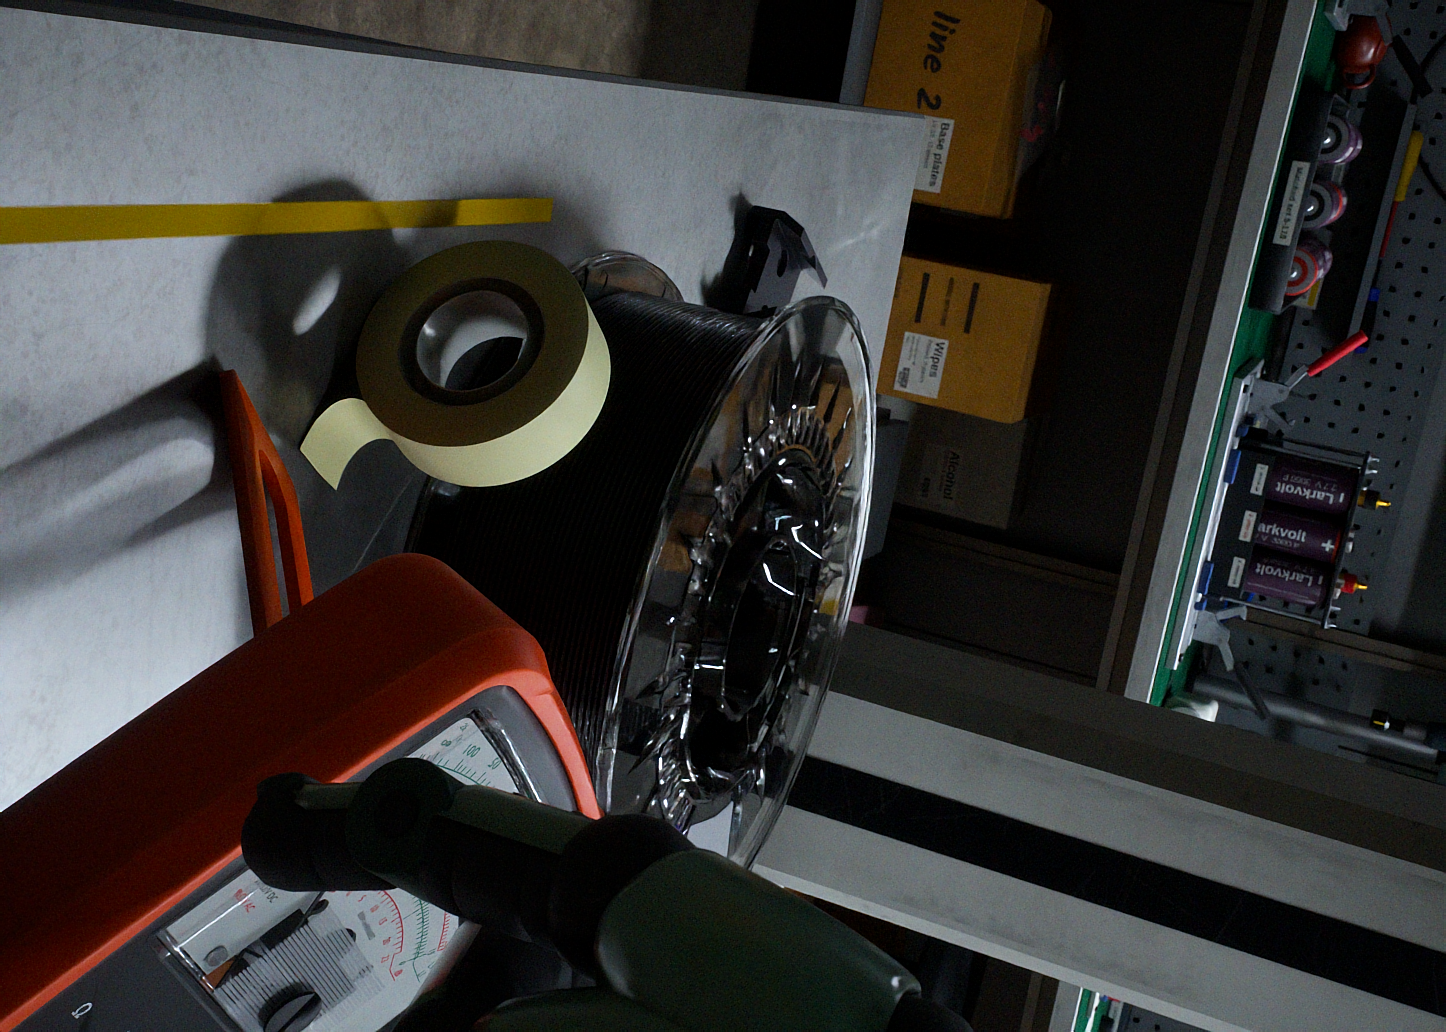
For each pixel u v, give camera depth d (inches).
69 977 9.96
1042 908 28.06
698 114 21.75
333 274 15.22
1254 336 94.83
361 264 15.59
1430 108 106.65
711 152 22.43
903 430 107.95
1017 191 101.62
